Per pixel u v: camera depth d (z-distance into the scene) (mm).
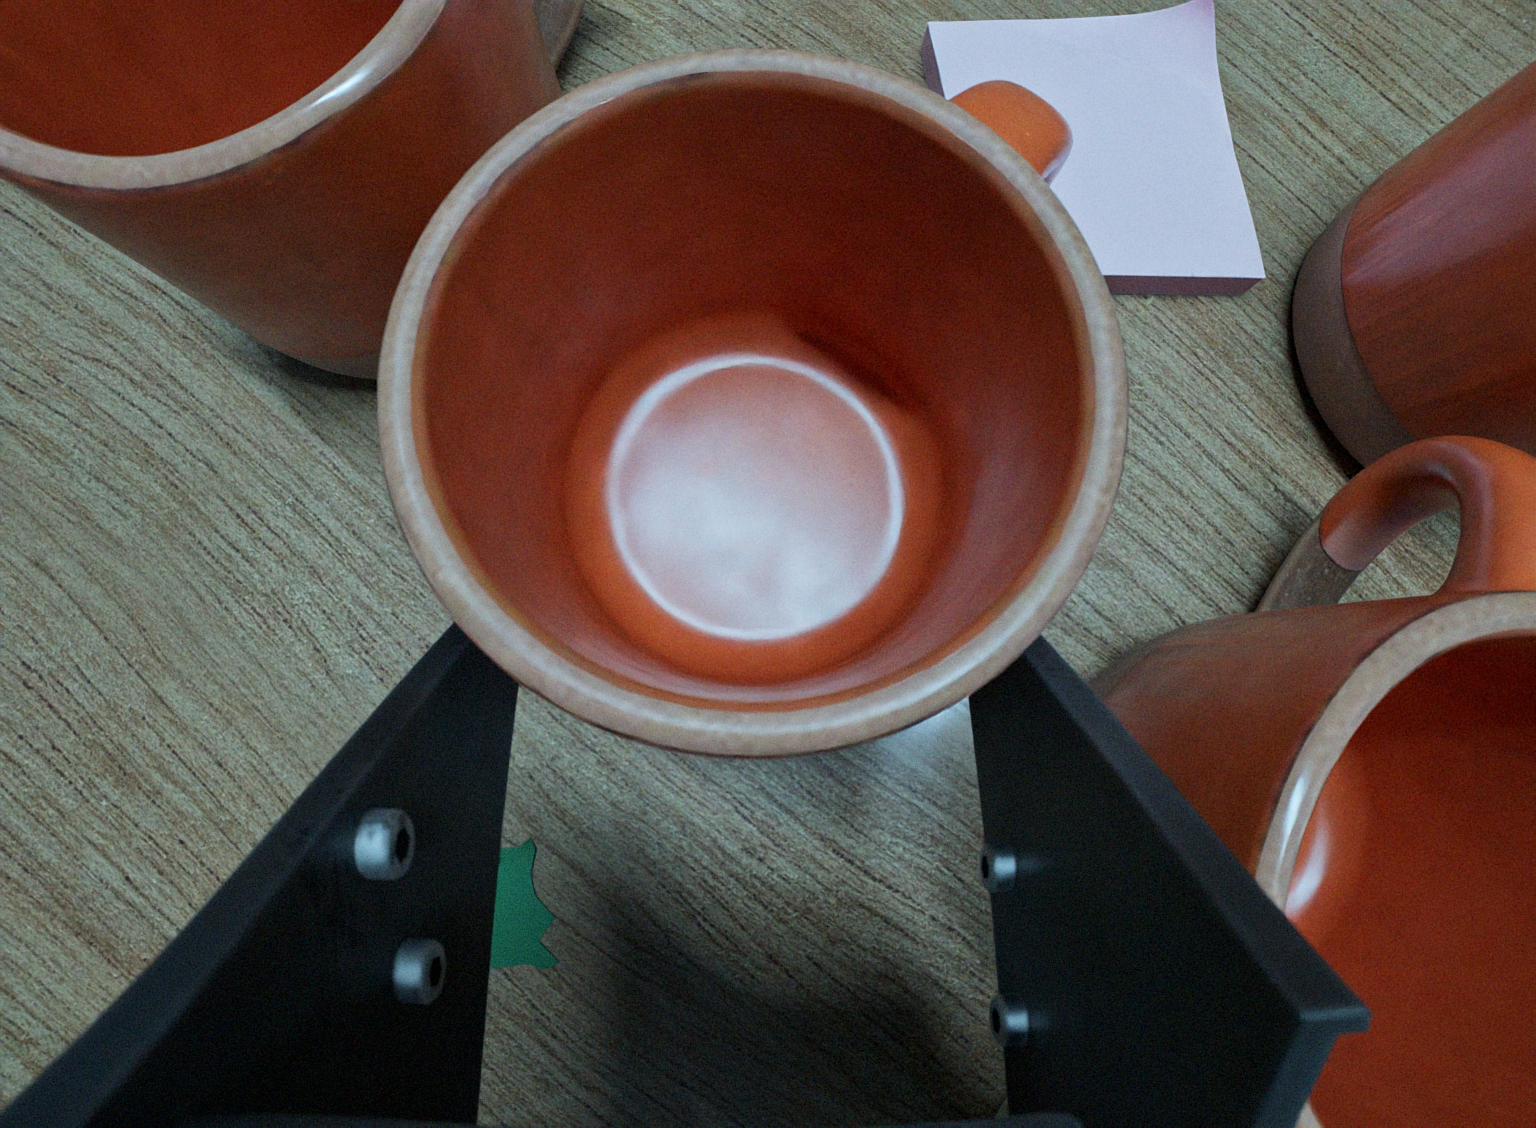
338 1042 50
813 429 157
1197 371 167
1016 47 164
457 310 86
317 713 156
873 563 154
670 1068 149
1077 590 161
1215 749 92
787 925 153
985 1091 149
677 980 151
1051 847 73
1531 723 103
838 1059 150
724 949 152
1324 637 89
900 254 113
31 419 162
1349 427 154
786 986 151
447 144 101
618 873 153
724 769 156
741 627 152
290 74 145
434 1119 66
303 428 162
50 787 152
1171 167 162
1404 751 130
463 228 81
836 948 152
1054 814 72
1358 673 77
